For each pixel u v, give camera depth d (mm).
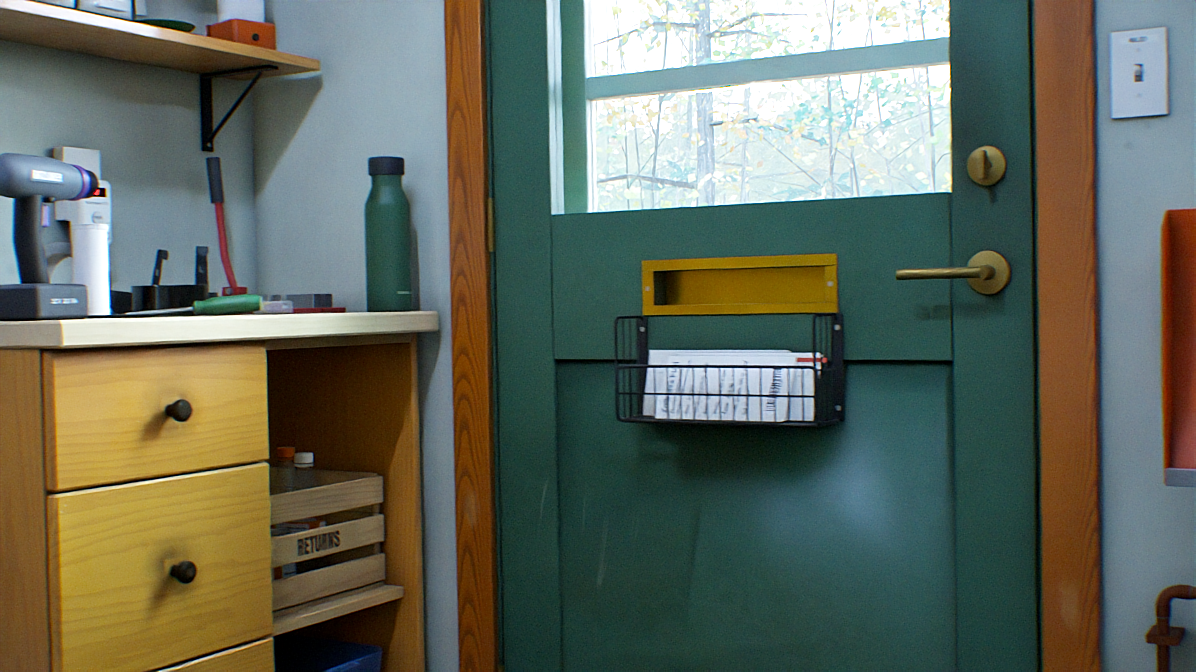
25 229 1884
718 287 2239
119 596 1861
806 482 2131
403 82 2485
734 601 2197
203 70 2515
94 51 2308
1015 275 1956
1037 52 1916
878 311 2058
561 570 2357
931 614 2039
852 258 2076
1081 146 1890
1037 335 1944
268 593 2103
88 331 1791
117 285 2390
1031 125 1941
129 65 2415
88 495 1819
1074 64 1891
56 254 2082
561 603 2359
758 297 2205
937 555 2032
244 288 2478
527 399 2372
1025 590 1961
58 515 1779
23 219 1885
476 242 2395
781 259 2129
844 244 2081
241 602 2054
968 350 1992
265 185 2658
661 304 2266
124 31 2156
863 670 2093
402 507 2459
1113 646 1904
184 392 1963
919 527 2044
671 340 2231
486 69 2395
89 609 1819
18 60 2222
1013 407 1963
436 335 2465
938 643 2034
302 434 2571
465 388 2415
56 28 2115
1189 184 1839
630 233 2263
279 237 2643
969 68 1980
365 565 2421
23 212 1885
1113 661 1904
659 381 2215
